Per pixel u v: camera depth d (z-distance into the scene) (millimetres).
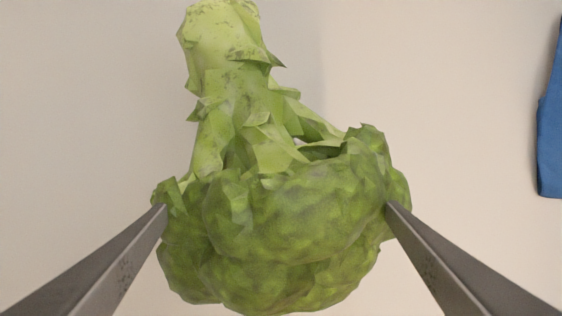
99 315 108
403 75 345
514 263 320
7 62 349
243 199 153
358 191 151
